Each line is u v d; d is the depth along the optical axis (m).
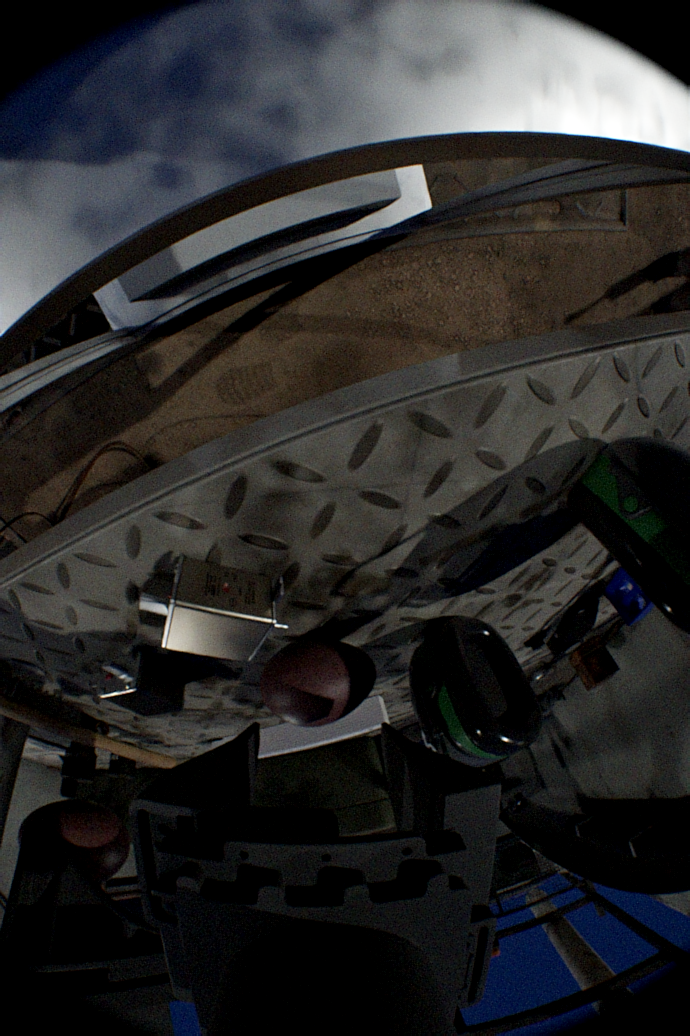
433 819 0.079
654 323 0.130
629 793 0.423
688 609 0.091
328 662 0.182
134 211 0.076
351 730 0.306
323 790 0.402
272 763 0.448
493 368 0.126
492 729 0.158
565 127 0.069
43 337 0.605
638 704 0.396
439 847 0.059
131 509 0.133
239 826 0.061
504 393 0.125
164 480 0.140
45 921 0.060
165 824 0.061
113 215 0.074
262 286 0.697
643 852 0.276
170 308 0.568
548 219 0.644
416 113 0.068
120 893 0.400
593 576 0.264
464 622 0.226
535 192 0.260
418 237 0.672
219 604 0.137
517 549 0.201
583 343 0.125
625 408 0.140
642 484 0.110
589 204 0.604
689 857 0.066
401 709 0.387
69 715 0.234
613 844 0.366
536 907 1.261
